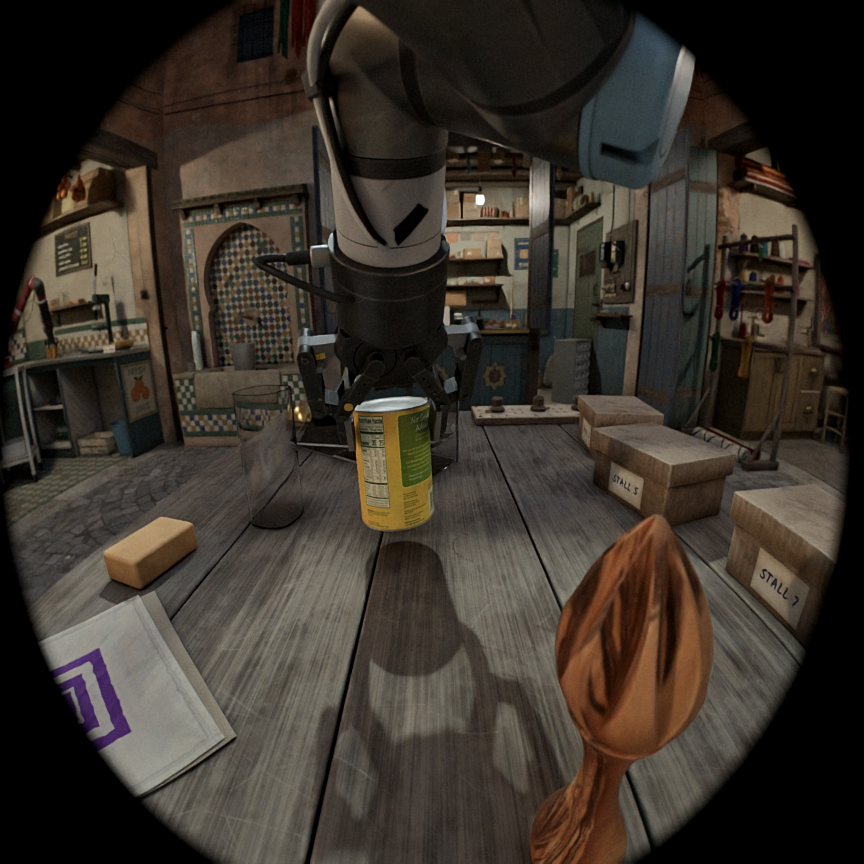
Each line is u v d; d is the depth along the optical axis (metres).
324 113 0.156
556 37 0.072
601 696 0.097
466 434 0.758
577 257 5.115
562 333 5.712
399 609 0.309
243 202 3.262
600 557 0.117
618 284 3.912
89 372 3.407
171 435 3.635
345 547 0.395
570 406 0.883
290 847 0.152
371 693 0.236
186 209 3.252
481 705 0.226
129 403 3.145
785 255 3.120
